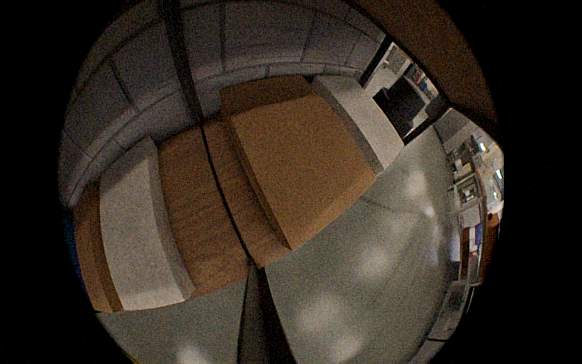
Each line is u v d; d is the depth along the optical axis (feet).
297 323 1.073
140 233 0.640
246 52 1.049
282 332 0.241
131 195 0.706
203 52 0.806
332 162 1.071
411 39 0.443
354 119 1.397
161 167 1.092
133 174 0.768
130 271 0.472
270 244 1.089
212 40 0.753
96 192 0.538
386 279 1.412
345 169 1.076
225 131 1.384
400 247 1.656
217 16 0.571
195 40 0.658
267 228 1.133
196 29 0.574
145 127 0.952
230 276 0.923
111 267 0.358
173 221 0.962
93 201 0.449
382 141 1.401
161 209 0.891
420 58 0.723
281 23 0.882
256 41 0.982
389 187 2.040
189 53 0.728
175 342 0.556
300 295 1.222
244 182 1.235
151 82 0.669
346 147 1.170
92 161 0.445
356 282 1.358
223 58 0.995
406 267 1.531
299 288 1.253
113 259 0.410
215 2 0.448
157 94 0.811
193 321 0.829
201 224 1.023
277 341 0.209
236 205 1.148
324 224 0.878
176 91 0.964
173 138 1.230
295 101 1.251
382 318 1.124
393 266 1.509
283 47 1.175
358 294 1.292
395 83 1.934
